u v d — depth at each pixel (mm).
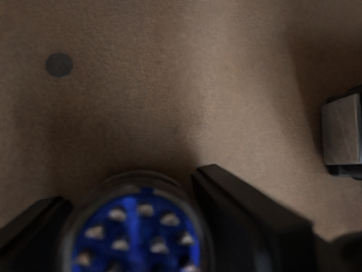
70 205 59
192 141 79
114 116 76
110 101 77
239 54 86
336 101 79
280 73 87
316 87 88
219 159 79
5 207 68
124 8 82
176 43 83
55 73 76
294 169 82
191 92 81
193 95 81
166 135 78
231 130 81
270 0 91
